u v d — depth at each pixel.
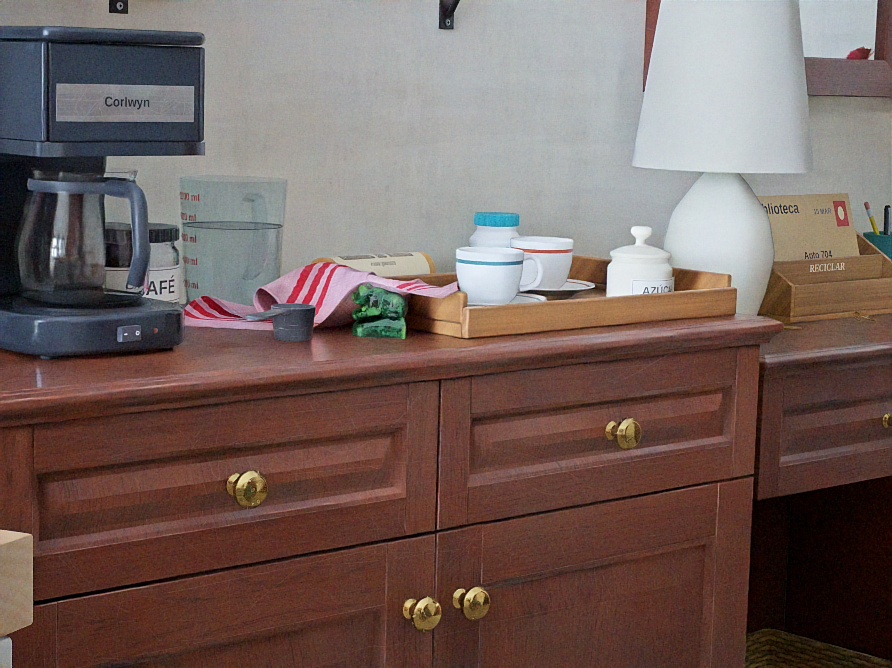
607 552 2.044
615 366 2.019
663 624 2.120
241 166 2.188
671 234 2.472
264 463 1.735
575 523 2.006
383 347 1.847
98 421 1.610
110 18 2.054
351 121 2.285
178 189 2.136
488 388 1.901
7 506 1.562
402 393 1.828
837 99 2.890
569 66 2.512
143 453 1.643
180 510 1.683
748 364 2.162
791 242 2.729
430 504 1.868
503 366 1.900
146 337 1.750
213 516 1.707
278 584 1.756
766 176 2.802
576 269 2.356
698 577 2.159
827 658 2.781
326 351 1.811
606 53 2.554
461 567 1.905
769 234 2.465
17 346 1.713
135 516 1.652
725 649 2.194
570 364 1.975
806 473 2.388
